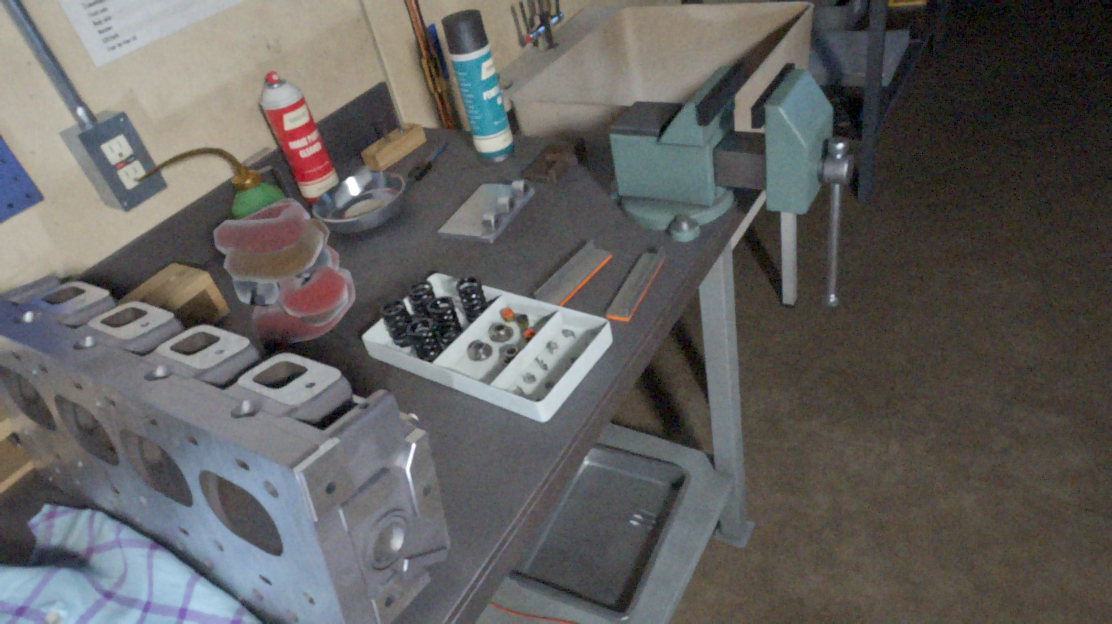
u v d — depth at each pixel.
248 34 1.199
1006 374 1.824
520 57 1.760
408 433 0.579
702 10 1.801
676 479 1.474
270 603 0.610
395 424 0.548
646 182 0.998
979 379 1.829
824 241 2.385
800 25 1.590
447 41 1.146
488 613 1.355
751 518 1.651
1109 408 1.692
